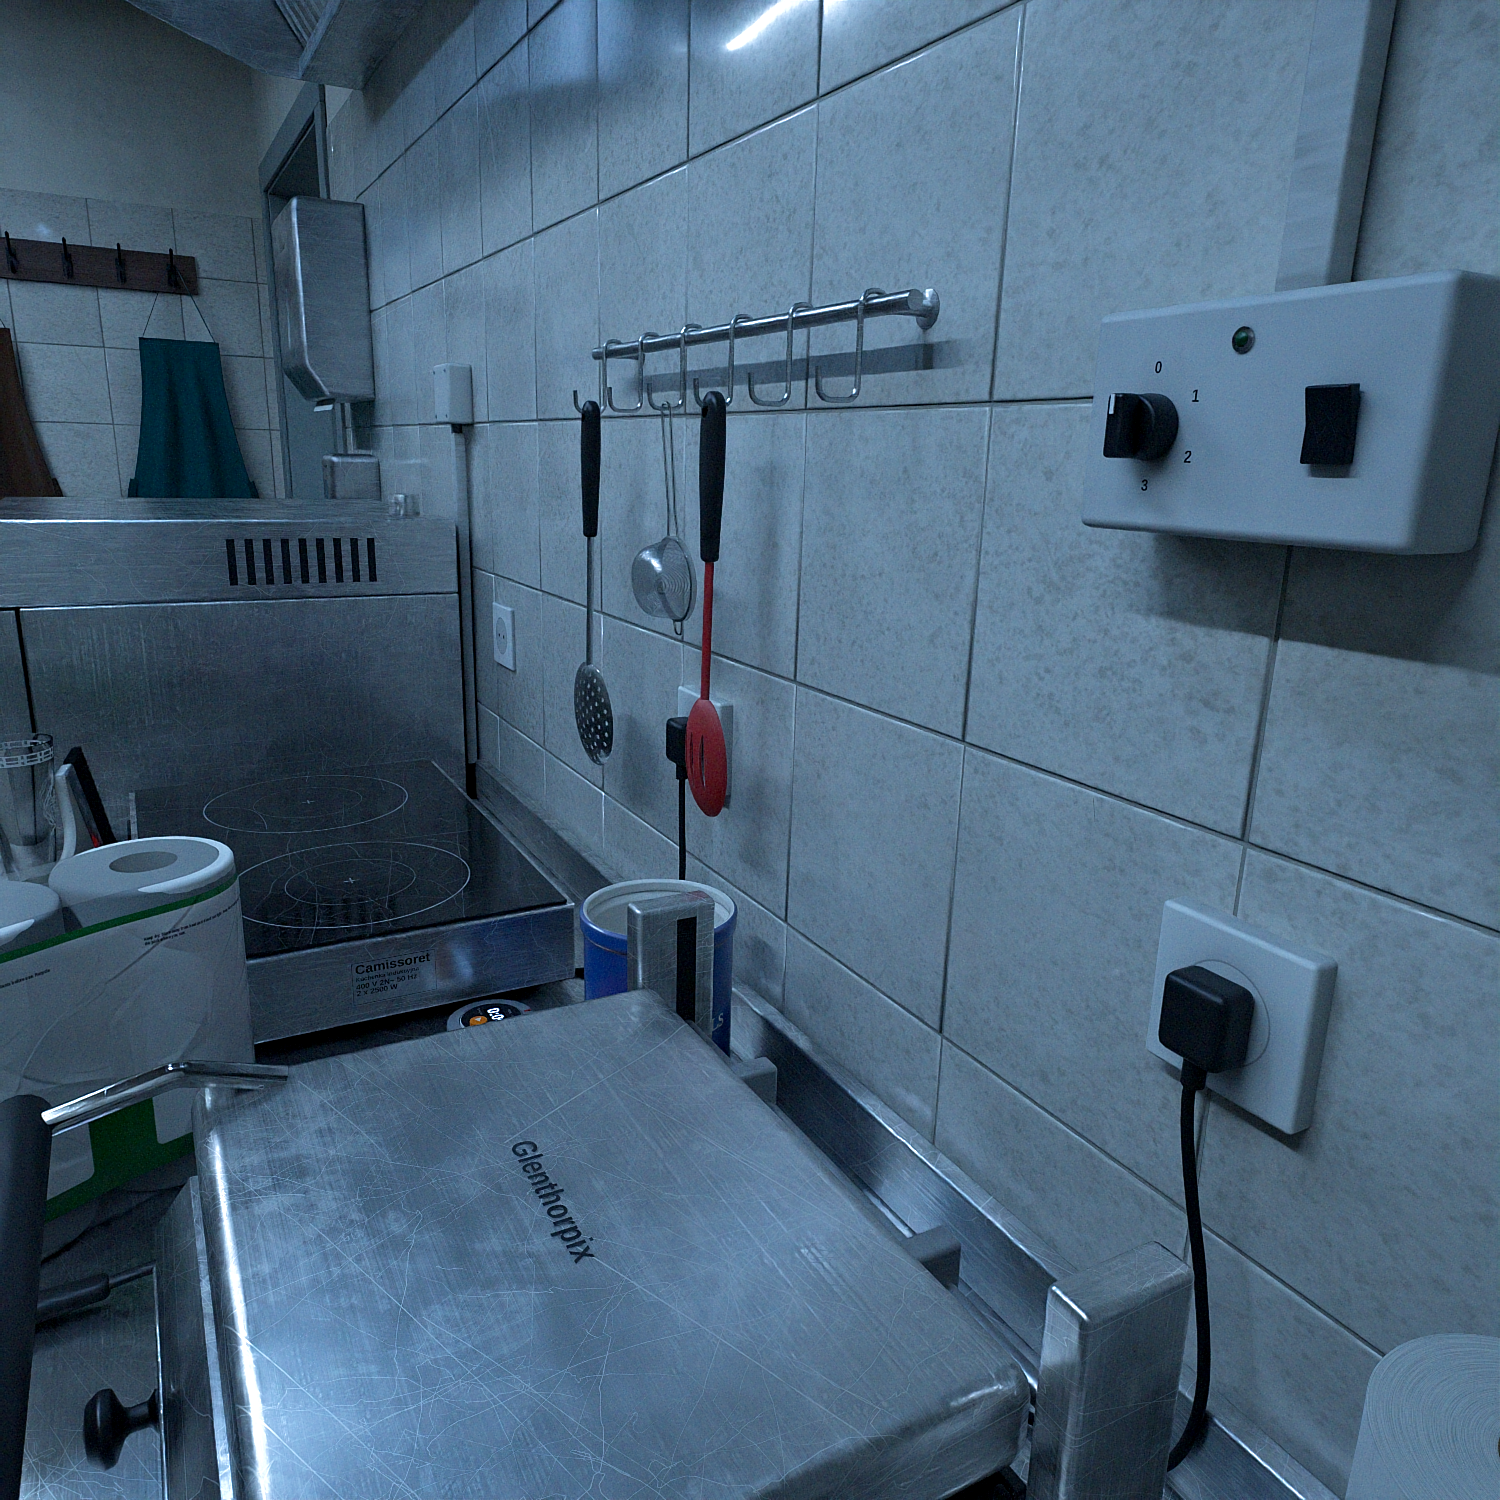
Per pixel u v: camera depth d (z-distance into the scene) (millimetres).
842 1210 511
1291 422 429
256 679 1508
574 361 1206
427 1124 568
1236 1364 560
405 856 1163
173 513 1530
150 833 1212
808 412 816
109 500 1793
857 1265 477
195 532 1432
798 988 912
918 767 740
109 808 1460
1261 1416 550
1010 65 605
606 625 1202
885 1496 395
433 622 1603
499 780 1559
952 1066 740
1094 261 567
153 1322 669
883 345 727
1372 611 459
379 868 1128
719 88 878
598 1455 384
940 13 649
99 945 708
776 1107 654
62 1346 650
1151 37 525
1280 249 457
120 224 3051
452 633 1620
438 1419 397
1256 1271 544
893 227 706
